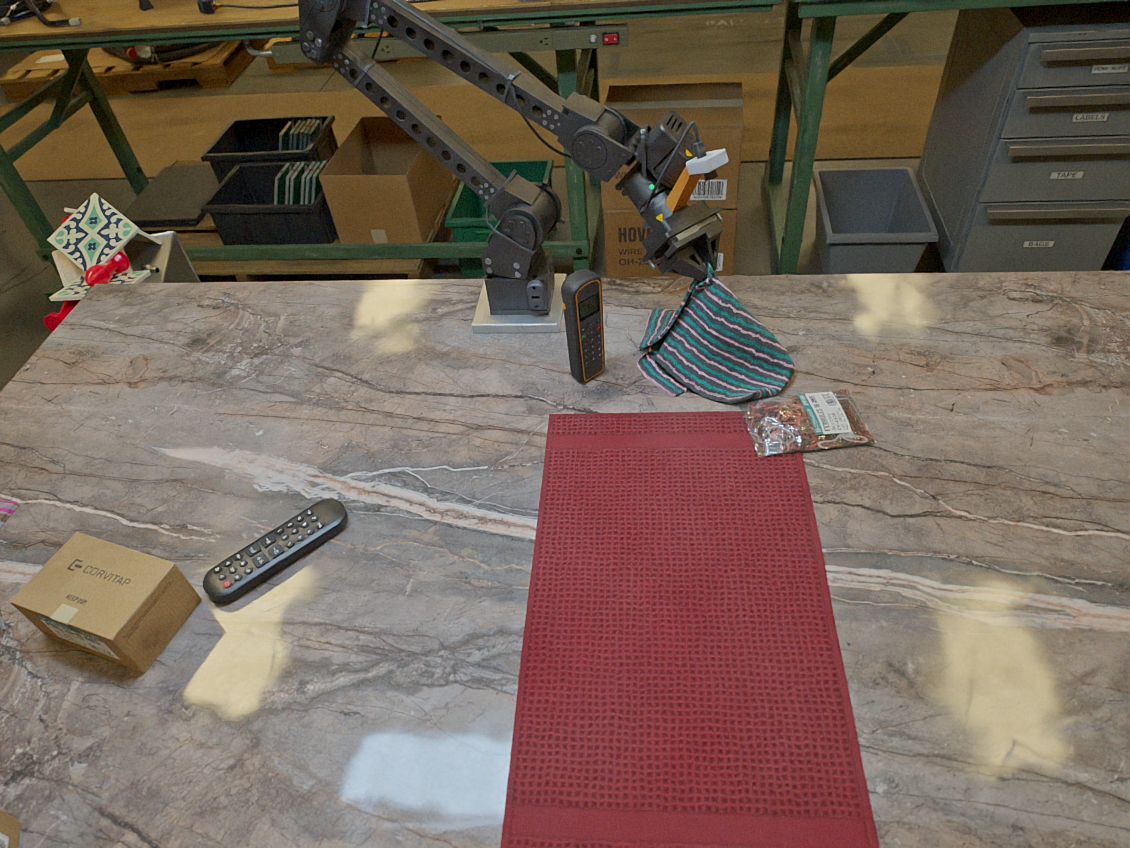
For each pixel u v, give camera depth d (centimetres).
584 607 88.0
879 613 84.6
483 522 98.2
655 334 114.5
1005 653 80.2
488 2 184.4
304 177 247.5
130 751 81.2
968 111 216.2
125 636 83.7
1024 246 216.8
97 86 285.3
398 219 249.5
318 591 93.1
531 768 76.0
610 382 114.3
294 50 196.4
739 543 92.2
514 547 95.1
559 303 126.0
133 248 185.6
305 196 253.1
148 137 366.0
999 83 195.7
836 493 96.5
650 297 127.9
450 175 278.8
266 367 124.1
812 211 271.4
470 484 102.9
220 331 132.0
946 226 231.6
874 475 97.9
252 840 73.9
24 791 79.2
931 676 79.2
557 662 83.6
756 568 89.6
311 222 250.3
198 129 367.3
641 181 102.7
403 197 243.4
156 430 115.9
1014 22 187.8
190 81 413.8
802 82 213.7
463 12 183.7
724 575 89.3
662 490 98.9
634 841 70.6
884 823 70.1
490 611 89.1
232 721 82.5
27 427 119.0
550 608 88.3
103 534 102.5
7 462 113.9
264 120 290.1
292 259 256.9
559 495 99.8
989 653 80.3
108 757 81.0
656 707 79.2
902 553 89.6
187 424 116.2
